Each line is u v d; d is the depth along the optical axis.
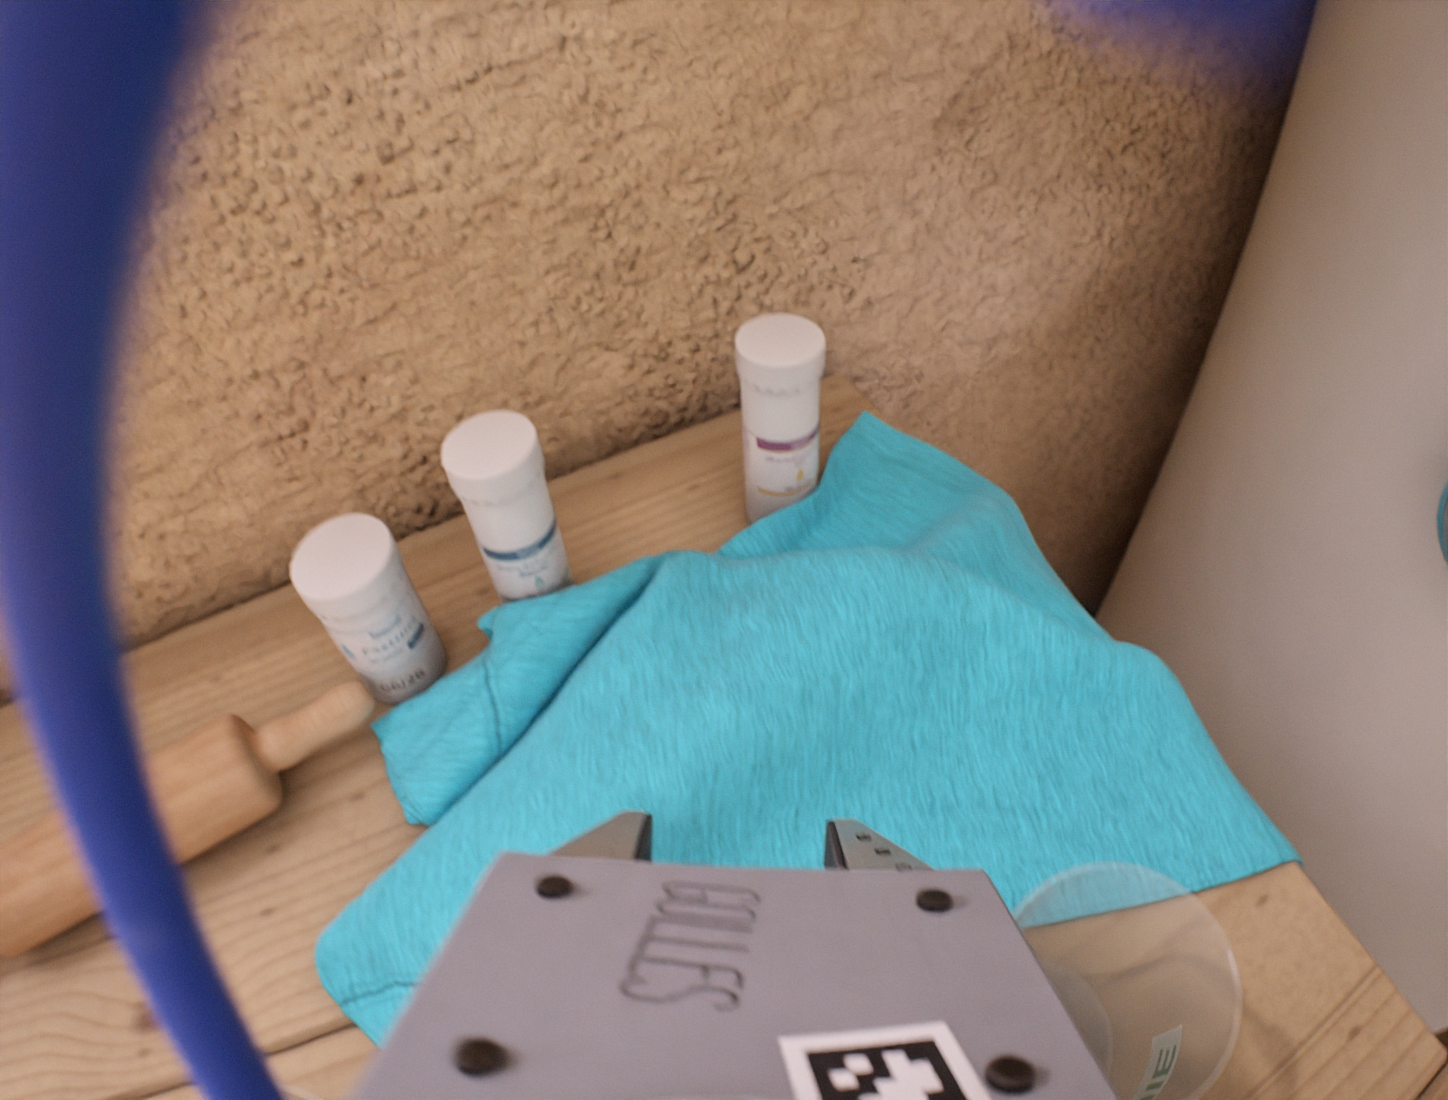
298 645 0.352
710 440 0.428
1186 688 0.505
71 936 0.255
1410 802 0.341
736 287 0.412
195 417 0.322
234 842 0.286
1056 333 0.574
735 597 0.317
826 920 0.123
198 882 0.274
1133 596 0.605
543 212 0.335
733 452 0.421
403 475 0.383
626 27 0.301
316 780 0.305
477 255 0.334
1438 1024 0.443
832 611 0.293
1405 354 0.292
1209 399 0.492
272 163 0.273
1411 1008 0.210
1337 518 0.351
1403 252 0.282
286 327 0.315
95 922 0.260
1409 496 0.304
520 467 0.280
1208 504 0.476
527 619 0.311
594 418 0.416
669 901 0.128
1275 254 0.395
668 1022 0.096
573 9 0.289
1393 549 0.319
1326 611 0.367
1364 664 0.348
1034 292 0.524
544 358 0.381
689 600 0.314
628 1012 0.098
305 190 0.284
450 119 0.291
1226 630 0.455
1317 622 0.375
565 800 0.253
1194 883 0.253
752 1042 0.093
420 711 0.306
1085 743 0.296
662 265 0.387
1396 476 0.309
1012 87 0.417
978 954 0.112
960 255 0.486
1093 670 0.300
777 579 0.315
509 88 0.296
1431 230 0.264
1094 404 0.664
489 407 0.383
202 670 0.343
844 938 0.118
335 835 0.289
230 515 0.350
